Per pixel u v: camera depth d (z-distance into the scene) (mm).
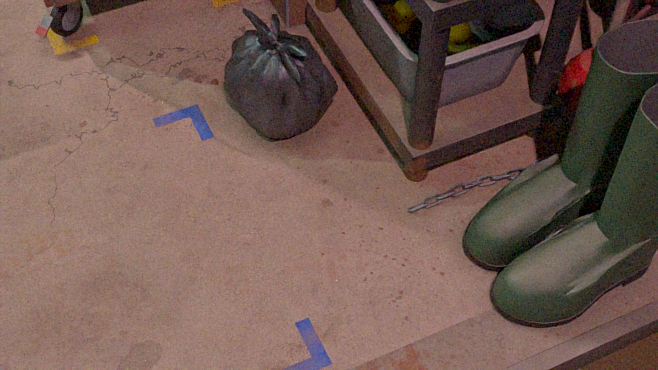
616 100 1336
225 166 1689
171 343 1469
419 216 1629
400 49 1540
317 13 1811
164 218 1616
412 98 1647
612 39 1362
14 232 1592
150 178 1669
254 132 1740
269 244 1587
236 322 1494
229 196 1648
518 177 1565
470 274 1557
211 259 1566
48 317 1493
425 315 1508
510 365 1456
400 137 1621
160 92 1798
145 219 1614
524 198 1524
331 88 1679
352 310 1511
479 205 1646
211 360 1452
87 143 1716
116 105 1775
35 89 1797
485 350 1471
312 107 1666
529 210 1514
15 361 1445
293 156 1706
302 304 1516
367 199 1649
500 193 1569
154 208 1629
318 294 1528
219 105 1780
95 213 1620
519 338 1486
